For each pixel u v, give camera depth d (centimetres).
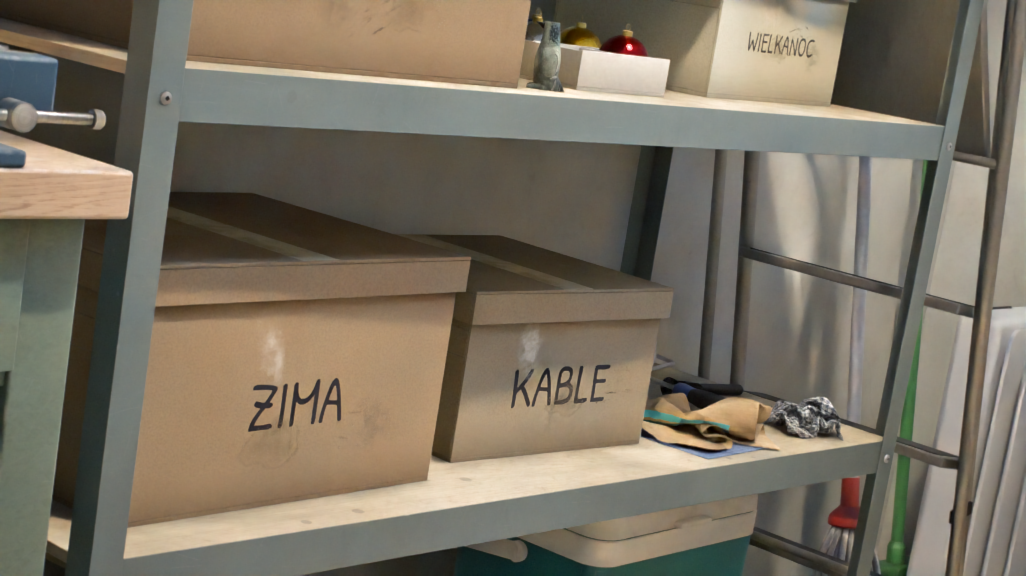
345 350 191.4
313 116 170.3
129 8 170.3
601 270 237.9
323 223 208.5
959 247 358.3
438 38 188.4
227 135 230.0
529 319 216.5
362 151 246.8
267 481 187.4
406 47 185.7
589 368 226.7
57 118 135.7
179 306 173.5
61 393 154.6
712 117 213.4
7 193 143.0
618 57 214.0
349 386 193.0
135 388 162.6
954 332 359.5
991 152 262.5
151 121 157.2
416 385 200.8
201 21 168.1
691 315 308.3
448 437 214.3
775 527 342.4
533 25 218.1
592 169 281.4
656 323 233.3
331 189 244.4
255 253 183.3
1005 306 332.0
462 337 212.4
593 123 198.7
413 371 199.9
